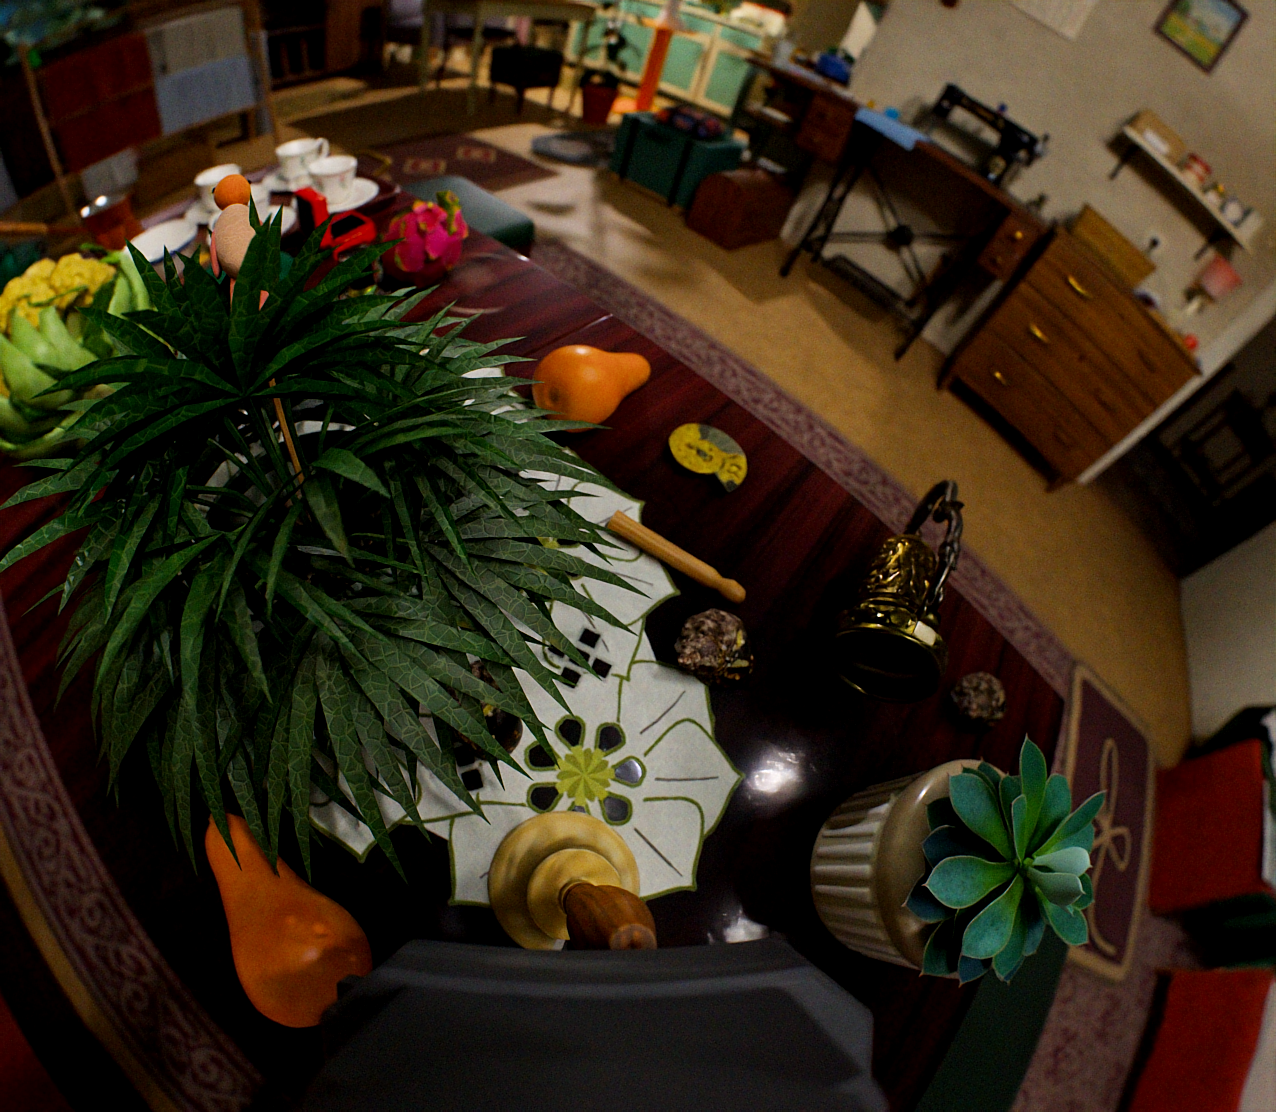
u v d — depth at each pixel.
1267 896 0.583
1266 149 0.577
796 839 0.286
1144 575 1.720
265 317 0.111
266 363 0.156
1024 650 1.241
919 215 1.681
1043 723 0.380
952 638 0.396
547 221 1.684
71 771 0.179
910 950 0.184
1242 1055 0.367
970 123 1.295
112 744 0.135
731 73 2.883
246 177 0.474
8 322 0.158
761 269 1.881
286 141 1.759
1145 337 1.098
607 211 1.835
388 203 0.498
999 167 1.177
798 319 1.740
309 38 2.150
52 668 0.198
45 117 0.980
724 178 1.666
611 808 0.271
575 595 0.221
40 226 0.237
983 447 1.696
